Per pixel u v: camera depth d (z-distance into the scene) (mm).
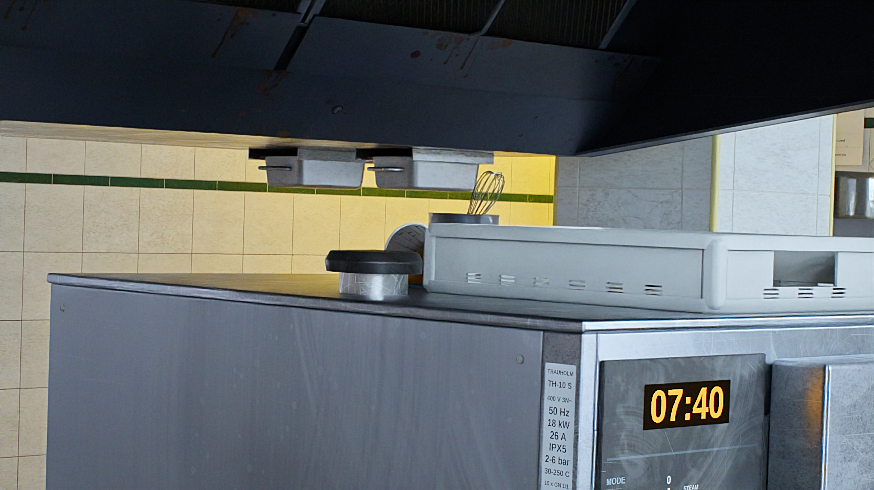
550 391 1645
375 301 1817
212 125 2196
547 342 1649
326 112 2278
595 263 1879
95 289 2178
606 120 2588
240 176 6066
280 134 2271
